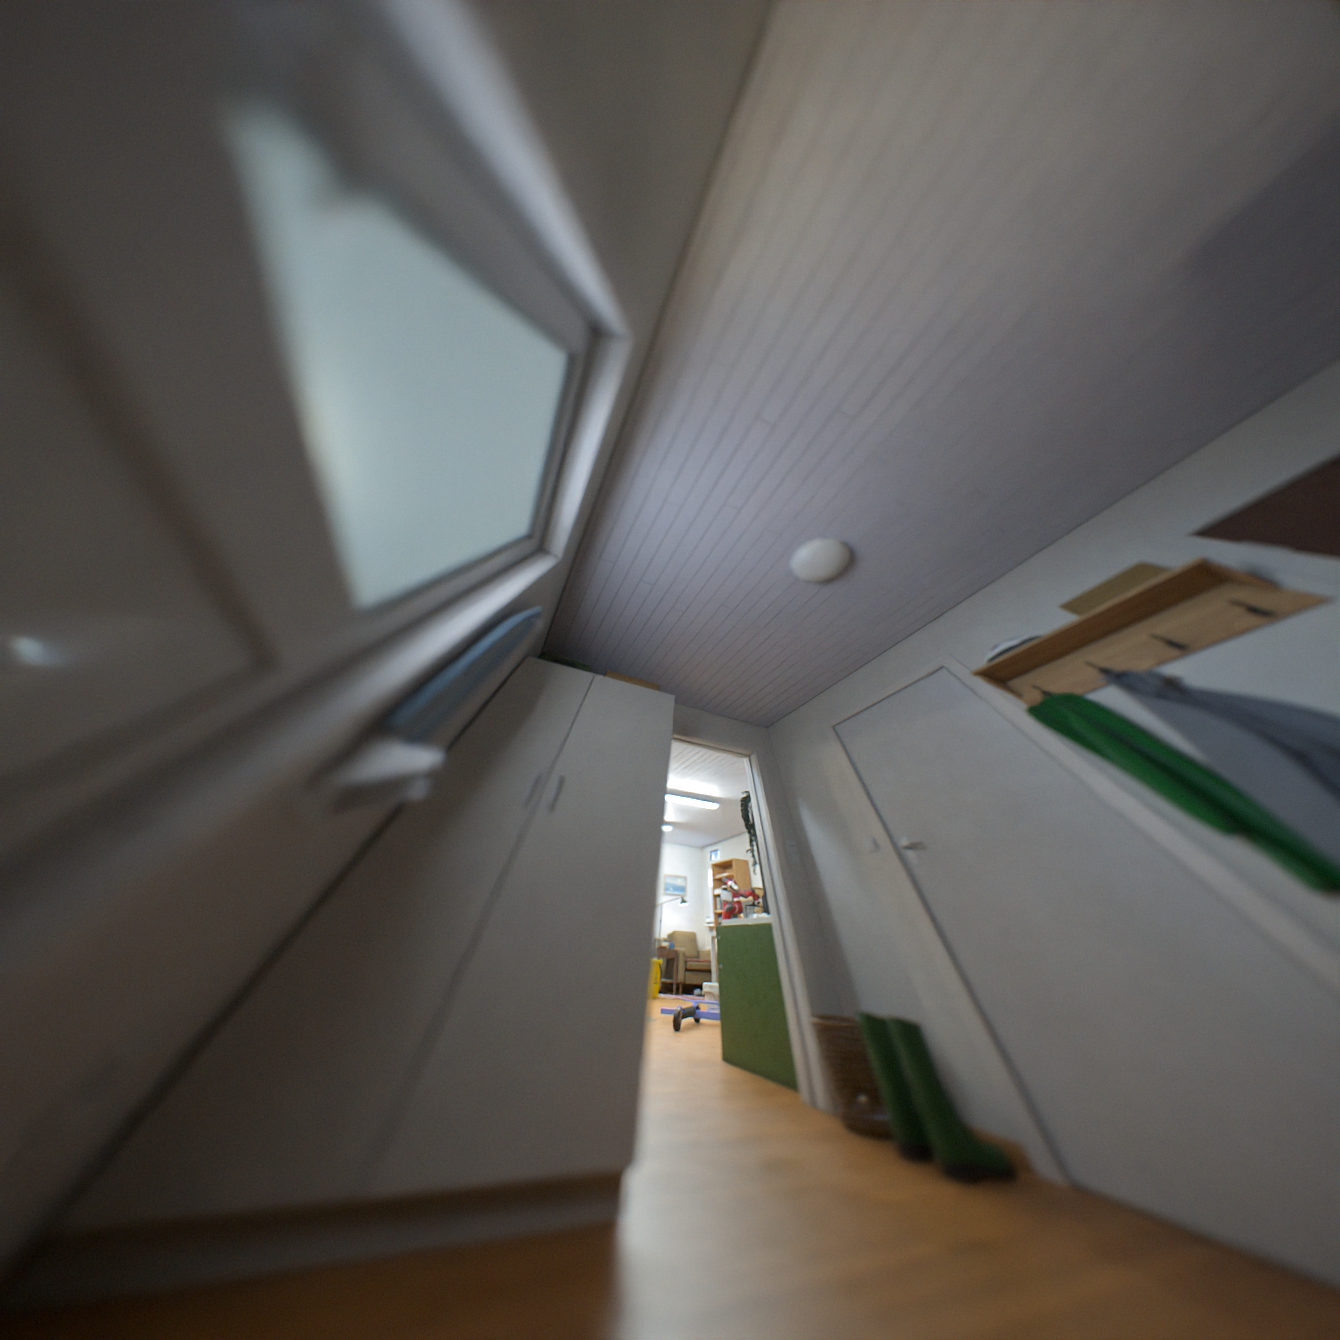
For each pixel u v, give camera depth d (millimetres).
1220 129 868
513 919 993
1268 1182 726
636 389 1325
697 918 6328
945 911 1414
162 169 225
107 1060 467
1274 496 1156
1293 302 1081
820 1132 1125
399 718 689
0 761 298
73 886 339
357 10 268
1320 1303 611
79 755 348
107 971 398
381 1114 676
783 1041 1612
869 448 1436
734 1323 520
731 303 1136
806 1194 820
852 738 2261
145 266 236
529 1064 794
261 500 375
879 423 1369
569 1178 725
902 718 2005
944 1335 521
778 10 782
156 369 263
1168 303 1093
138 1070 543
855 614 2118
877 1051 1165
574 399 1025
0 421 223
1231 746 908
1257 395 1254
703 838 6893
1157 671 1149
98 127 199
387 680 666
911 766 1824
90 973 379
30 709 299
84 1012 397
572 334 824
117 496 285
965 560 1808
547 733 1576
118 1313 486
